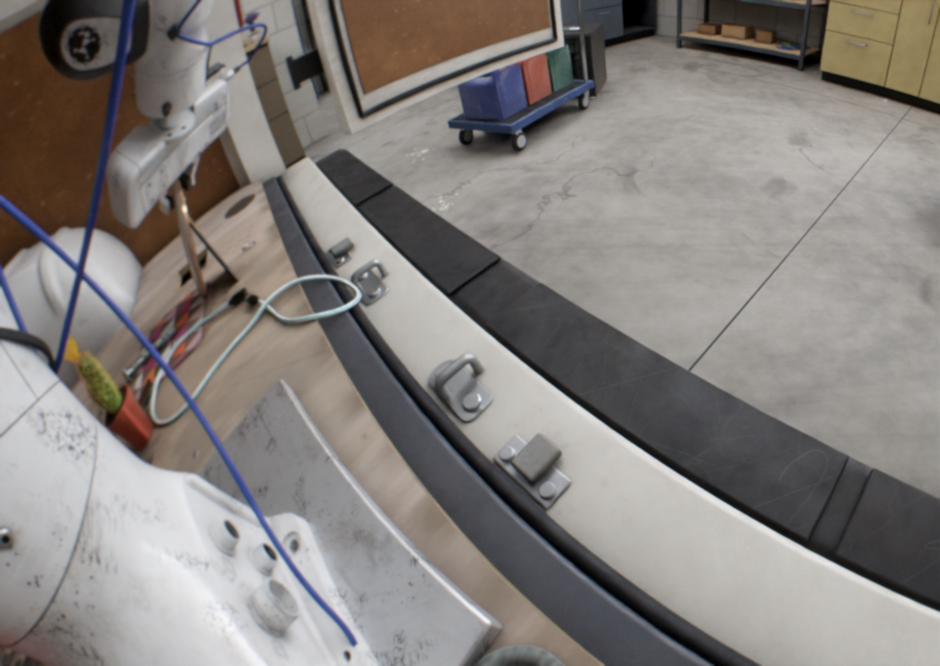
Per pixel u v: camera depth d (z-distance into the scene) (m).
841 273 1.349
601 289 1.233
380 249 0.430
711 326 1.153
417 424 0.250
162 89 0.125
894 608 0.211
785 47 3.260
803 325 1.174
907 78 2.677
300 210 0.496
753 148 2.006
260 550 0.108
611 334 0.394
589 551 0.215
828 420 0.956
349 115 0.692
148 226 0.307
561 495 0.255
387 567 0.155
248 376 0.232
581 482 0.264
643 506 0.256
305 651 0.091
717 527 0.249
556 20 1.155
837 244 1.464
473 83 1.696
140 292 0.265
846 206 1.659
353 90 0.672
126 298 0.232
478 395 0.297
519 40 1.063
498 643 0.153
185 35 0.122
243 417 0.204
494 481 0.236
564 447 0.281
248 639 0.061
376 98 0.740
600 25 2.447
